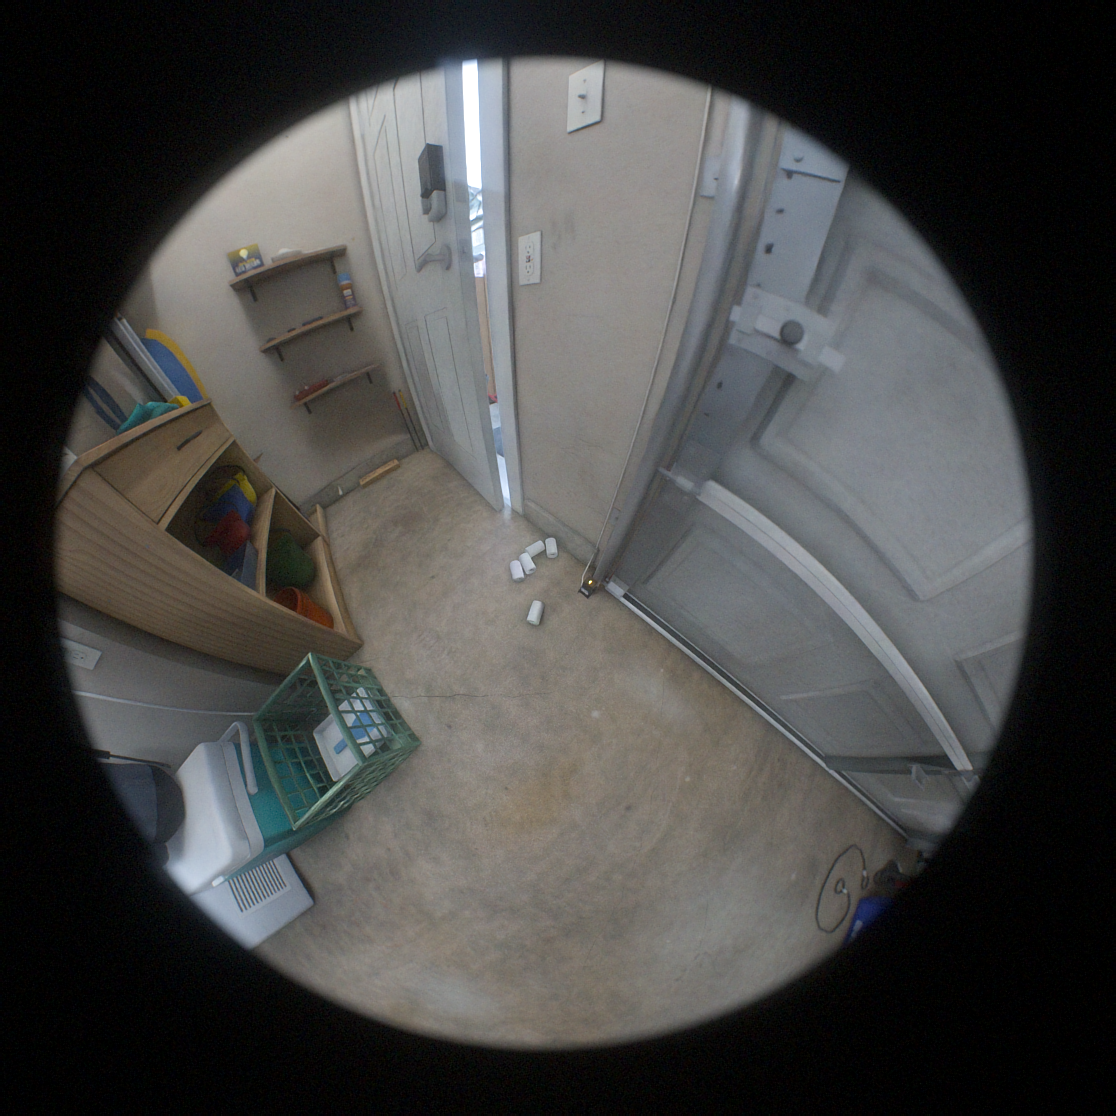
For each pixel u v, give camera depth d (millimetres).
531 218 179
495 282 325
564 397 480
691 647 669
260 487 499
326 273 333
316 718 469
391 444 1234
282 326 359
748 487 302
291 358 487
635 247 161
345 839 249
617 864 291
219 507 300
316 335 510
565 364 413
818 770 307
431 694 587
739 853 228
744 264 91
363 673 595
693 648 666
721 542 401
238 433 456
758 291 99
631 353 309
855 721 215
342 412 868
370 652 641
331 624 592
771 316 109
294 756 291
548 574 850
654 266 172
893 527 112
